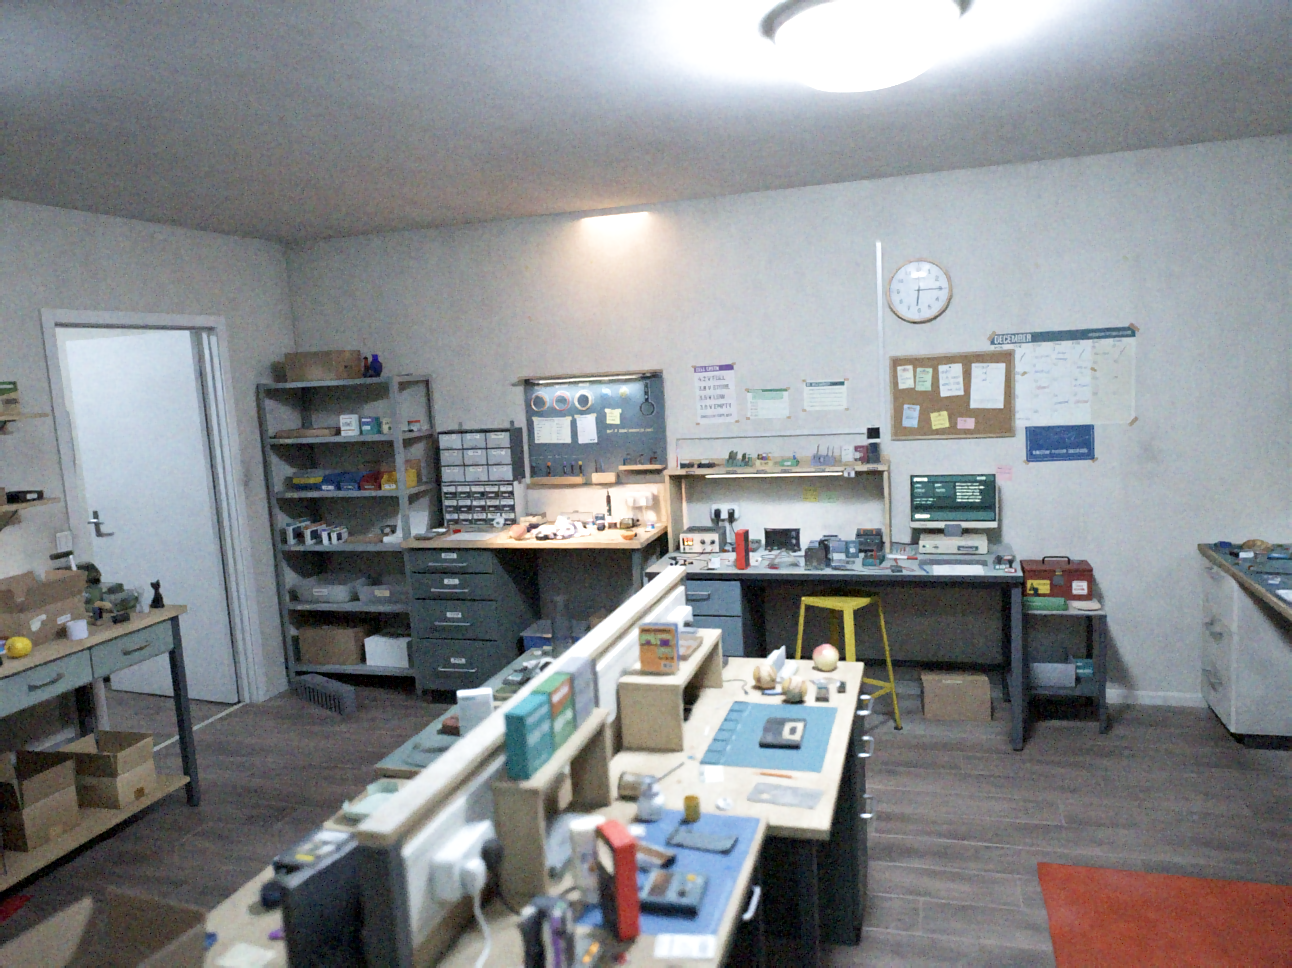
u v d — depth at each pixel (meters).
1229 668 3.938
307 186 3.937
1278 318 4.109
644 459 5.017
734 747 2.408
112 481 5.324
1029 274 4.370
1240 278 4.129
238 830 3.726
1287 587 3.483
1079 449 4.411
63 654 3.332
